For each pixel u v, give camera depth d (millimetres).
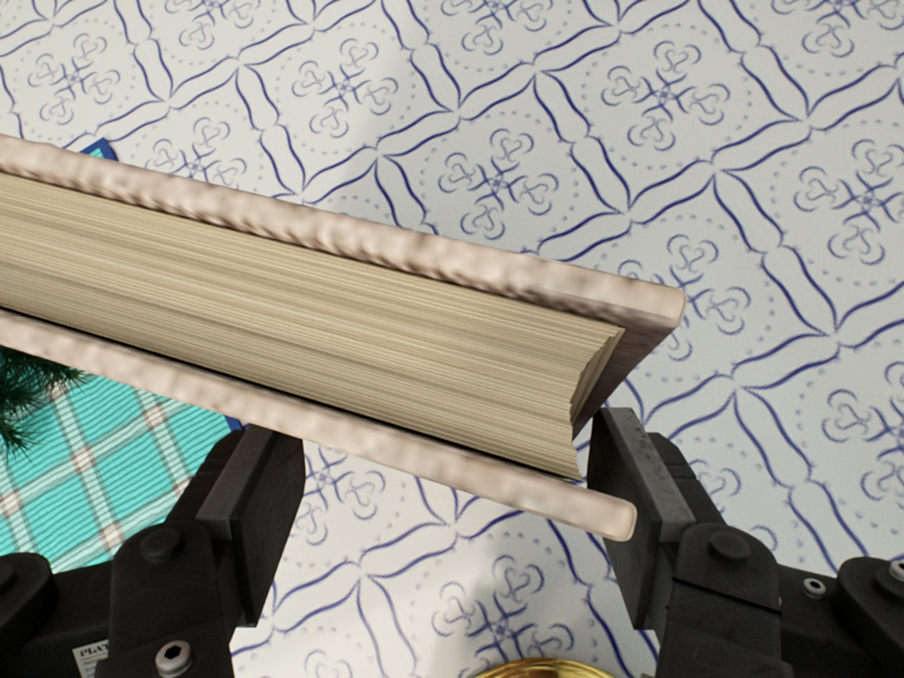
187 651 60
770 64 304
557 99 318
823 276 278
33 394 313
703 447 269
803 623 77
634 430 112
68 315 59
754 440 267
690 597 75
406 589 276
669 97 309
